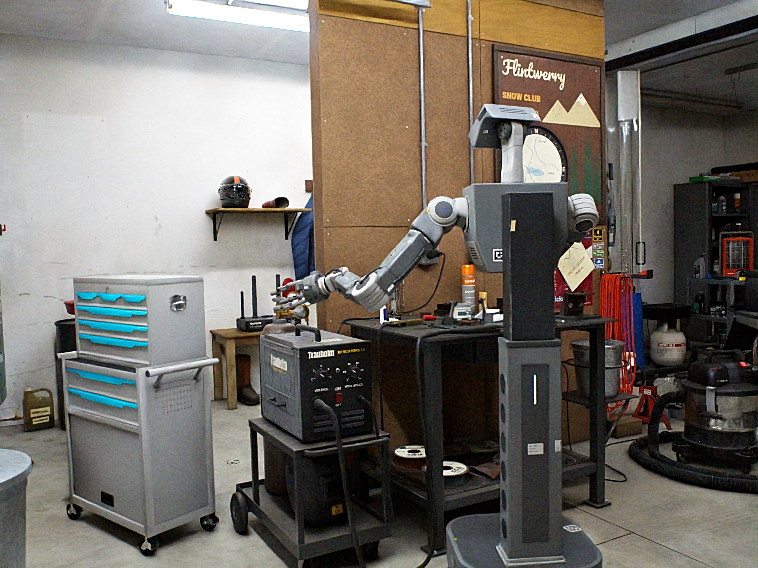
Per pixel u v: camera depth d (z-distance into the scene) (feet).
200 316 9.260
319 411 7.962
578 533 7.132
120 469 9.005
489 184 6.655
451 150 11.452
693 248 25.428
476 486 9.117
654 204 25.663
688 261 25.646
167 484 8.853
